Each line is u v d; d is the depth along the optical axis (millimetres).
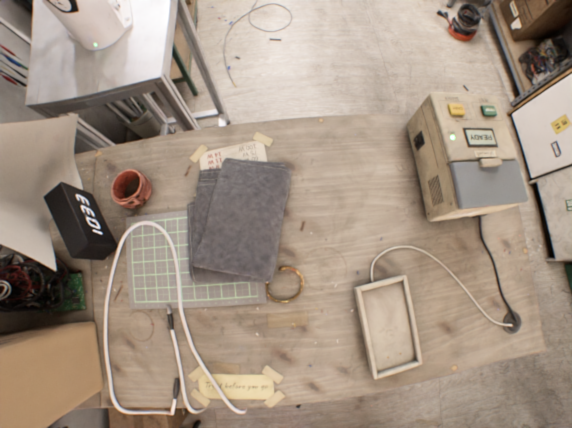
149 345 449
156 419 1023
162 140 519
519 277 480
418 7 1779
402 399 1292
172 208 495
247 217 456
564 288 1406
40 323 448
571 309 1383
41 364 327
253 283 470
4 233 299
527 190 1518
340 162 515
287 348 455
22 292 416
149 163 510
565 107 1230
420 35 1721
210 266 432
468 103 405
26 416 303
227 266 431
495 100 409
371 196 504
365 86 1616
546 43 1472
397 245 489
